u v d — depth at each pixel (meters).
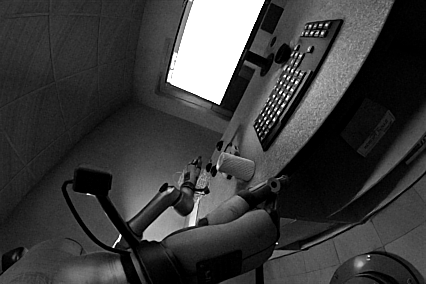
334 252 0.606
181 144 2.201
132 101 2.626
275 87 0.391
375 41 0.115
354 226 0.570
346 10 0.168
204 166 2.019
